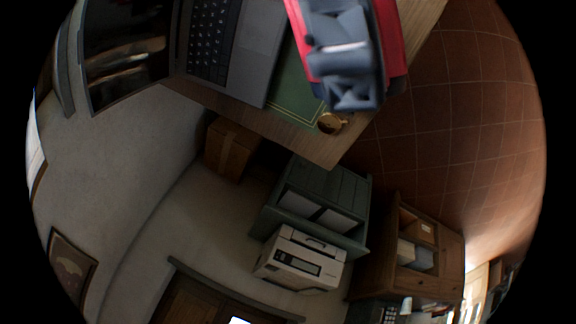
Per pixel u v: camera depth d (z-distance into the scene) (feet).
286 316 3.379
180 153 4.172
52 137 0.861
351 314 3.408
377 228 4.676
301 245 3.211
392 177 4.575
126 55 0.886
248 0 0.888
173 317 2.917
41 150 0.394
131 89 1.080
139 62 1.008
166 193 4.264
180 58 1.255
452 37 2.207
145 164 2.964
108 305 1.996
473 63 2.263
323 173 4.238
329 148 1.447
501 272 4.110
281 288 3.857
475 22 1.711
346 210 3.845
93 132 1.533
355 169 4.803
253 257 4.127
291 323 3.591
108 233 2.304
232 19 0.982
